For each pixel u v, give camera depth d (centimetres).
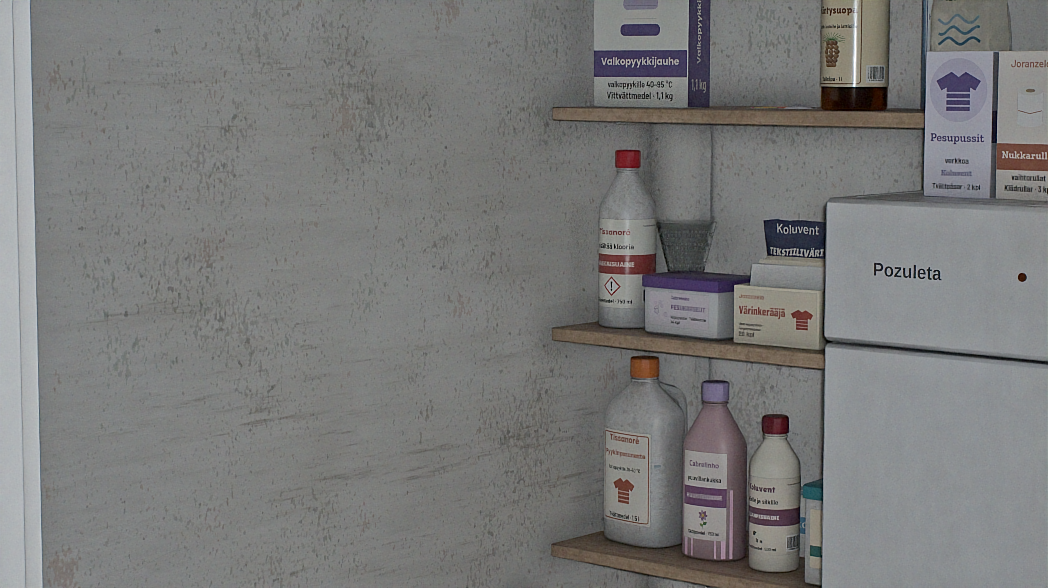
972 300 214.8
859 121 264.2
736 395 309.7
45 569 238.2
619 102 295.1
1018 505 213.3
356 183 270.7
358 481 274.5
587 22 303.0
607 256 296.8
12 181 128.8
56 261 236.5
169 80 246.9
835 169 296.2
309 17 262.7
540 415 301.0
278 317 262.1
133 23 242.4
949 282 216.3
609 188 298.3
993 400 214.2
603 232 297.2
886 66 272.2
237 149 255.3
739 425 309.8
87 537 242.3
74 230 238.1
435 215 282.0
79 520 241.3
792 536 284.0
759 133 303.8
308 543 268.5
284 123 260.7
